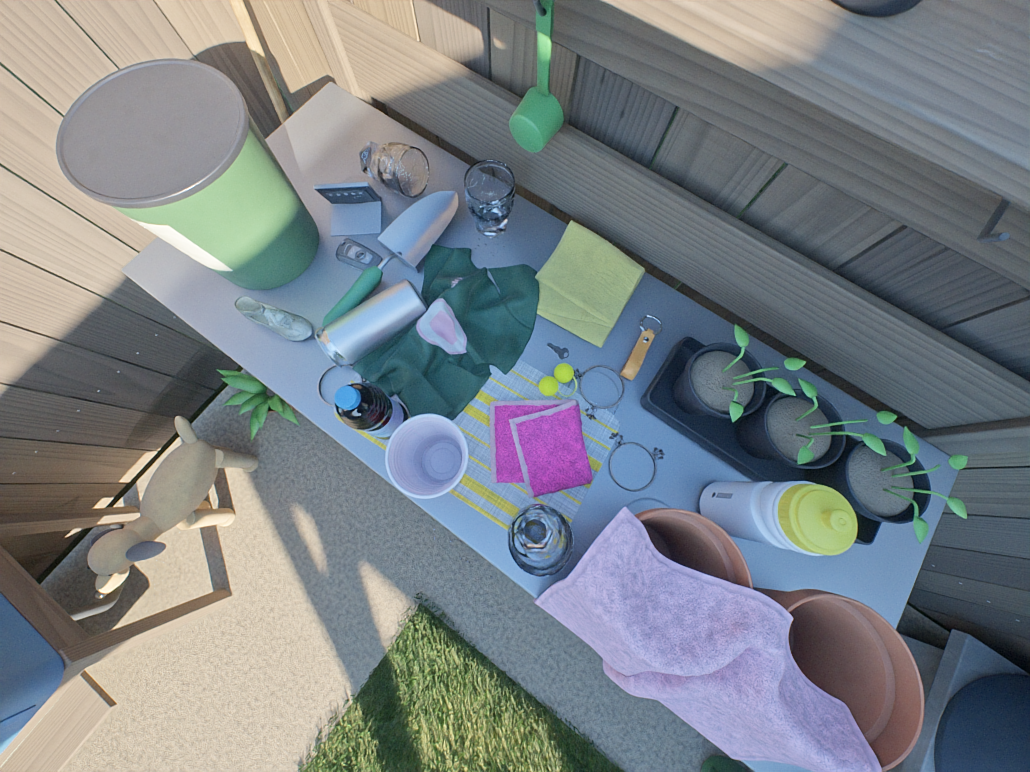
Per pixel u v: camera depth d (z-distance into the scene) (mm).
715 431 558
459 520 528
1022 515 656
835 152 361
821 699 399
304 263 616
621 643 382
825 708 391
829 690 425
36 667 765
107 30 714
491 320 595
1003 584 857
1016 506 648
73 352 976
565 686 1228
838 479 466
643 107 485
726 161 477
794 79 228
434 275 623
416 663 1242
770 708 354
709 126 456
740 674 379
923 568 1021
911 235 421
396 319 544
